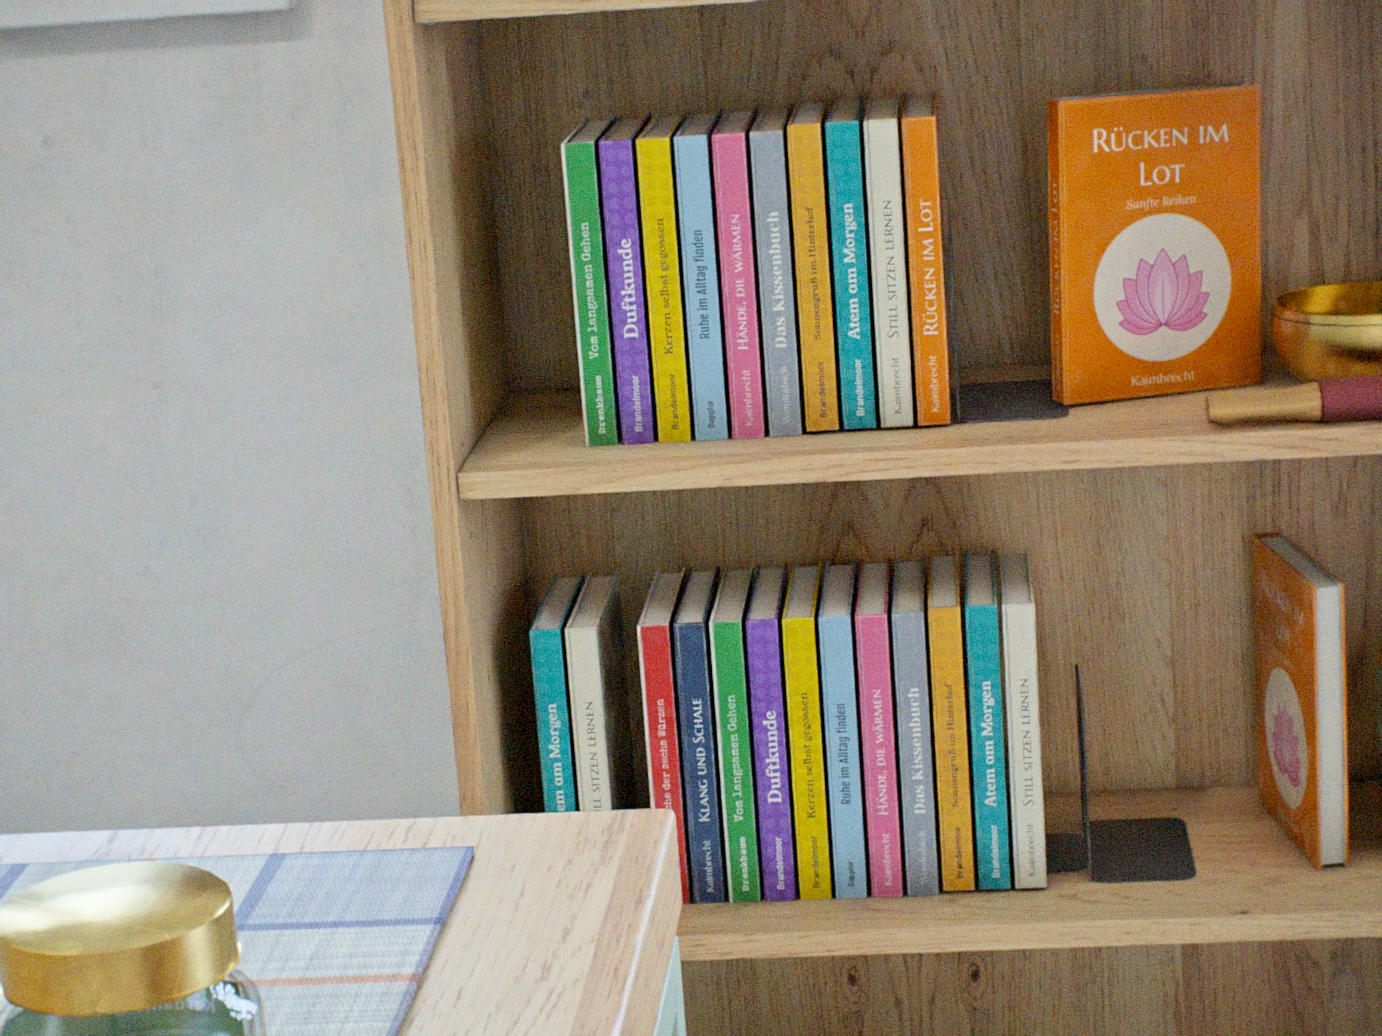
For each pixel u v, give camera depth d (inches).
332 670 93.48
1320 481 88.38
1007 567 85.78
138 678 94.07
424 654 93.09
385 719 93.75
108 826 95.44
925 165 78.86
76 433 92.19
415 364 90.75
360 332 90.64
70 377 91.75
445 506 79.70
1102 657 90.30
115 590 93.39
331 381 91.10
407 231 77.88
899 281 79.70
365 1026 30.99
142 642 93.76
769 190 79.37
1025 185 86.88
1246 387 82.86
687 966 93.97
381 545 92.30
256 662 93.62
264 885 35.16
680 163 79.38
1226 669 90.08
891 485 89.48
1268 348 87.51
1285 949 92.20
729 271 80.01
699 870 84.44
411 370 90.81
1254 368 82.95
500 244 88.59
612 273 80.30
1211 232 81.68
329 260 90.15
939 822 89.66
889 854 83.85
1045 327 87.89
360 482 91.84
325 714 93.87
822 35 86.26
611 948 32.79
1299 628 83.39
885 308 79.92
